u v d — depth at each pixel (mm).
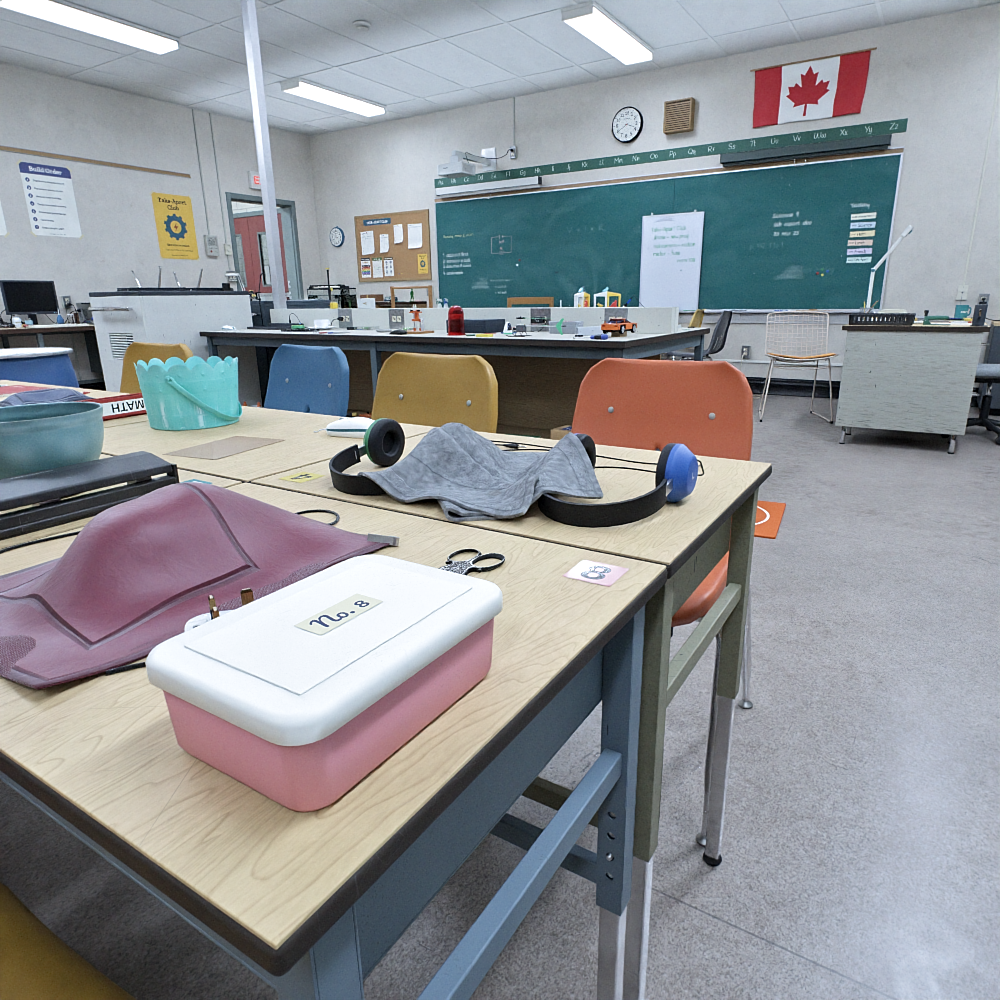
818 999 933
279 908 274
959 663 1767
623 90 6510
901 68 5355
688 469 769
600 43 5414
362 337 3458
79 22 4863
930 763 1395
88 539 536
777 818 1255
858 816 1257
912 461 3870
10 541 703
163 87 6626
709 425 1433
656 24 5255
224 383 1317
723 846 1193
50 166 6298
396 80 6512
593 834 1224
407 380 1762
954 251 5469
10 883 1138
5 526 707
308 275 9004
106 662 458
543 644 479
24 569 622
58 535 709
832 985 951
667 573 624
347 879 290
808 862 1157
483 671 429
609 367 1513
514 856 1178
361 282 8846
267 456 1069
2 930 549
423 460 854
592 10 4825
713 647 1865
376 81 6538
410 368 1753
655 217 6624
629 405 1512
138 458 852
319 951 296
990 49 5050
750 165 6081
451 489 829
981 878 1121
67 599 512
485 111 7320
